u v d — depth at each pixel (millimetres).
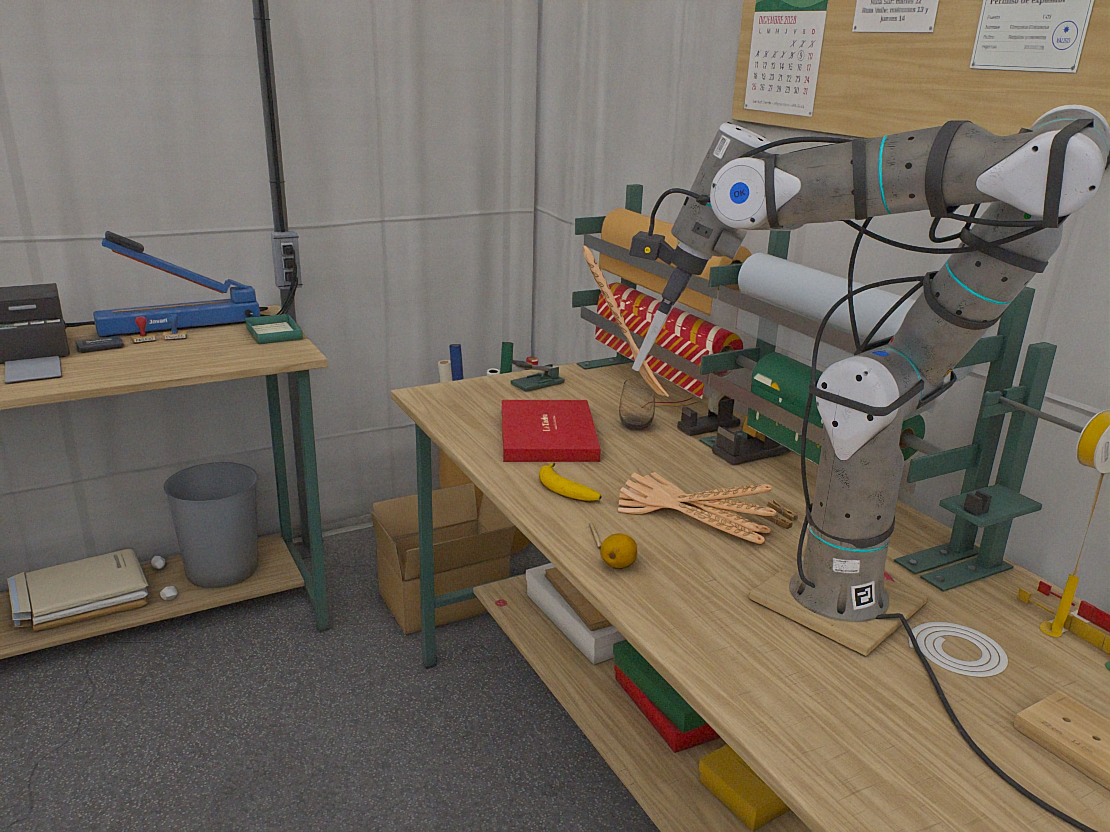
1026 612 1546
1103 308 1599
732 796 1914
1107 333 1599
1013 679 1382
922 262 1913
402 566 3061
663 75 2584
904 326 1378
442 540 3101
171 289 2880
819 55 2048
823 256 2148
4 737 2415
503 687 2639
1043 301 1695
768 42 2180
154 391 2966
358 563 3226
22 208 2621
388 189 3088
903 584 1612
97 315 2585
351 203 3047
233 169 2844
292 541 3193
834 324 1755
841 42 1990
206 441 3105
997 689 1360
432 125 3082
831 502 1439
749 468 2028
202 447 3106
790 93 2143
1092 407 1643
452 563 2828
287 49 2796
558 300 3359
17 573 2973
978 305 1281
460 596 2667
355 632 2859
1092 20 1528
